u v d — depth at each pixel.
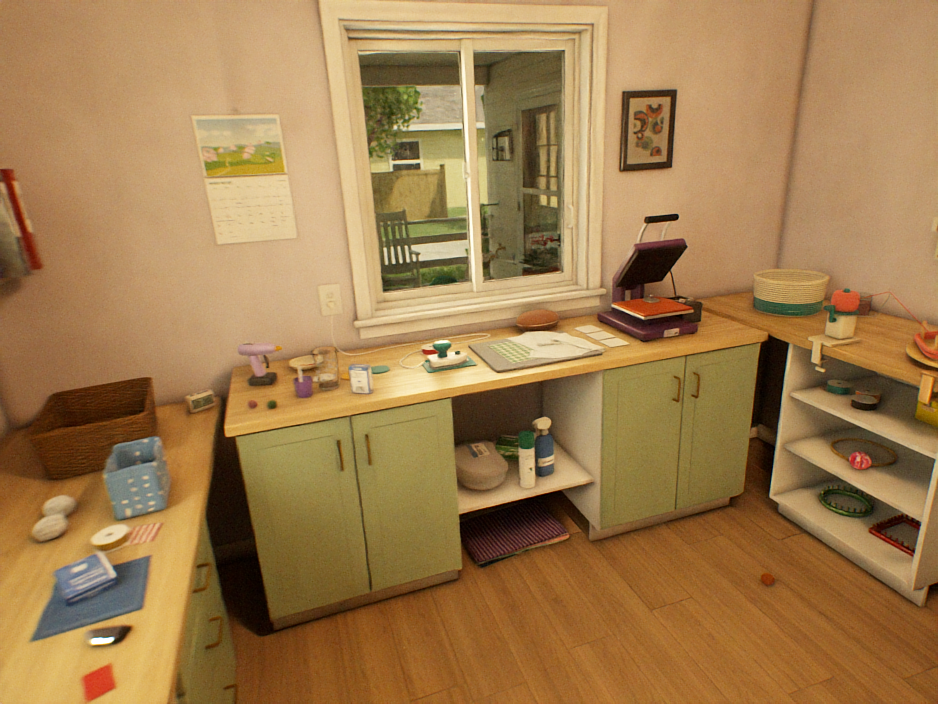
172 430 2.038
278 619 2.072
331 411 1.878
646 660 1.950
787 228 2.957
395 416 1.970
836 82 2.613
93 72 1.900
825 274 2.615
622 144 2.547
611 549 2.479
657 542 2.510
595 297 2.735
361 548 2.077
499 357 2.221
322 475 1.944
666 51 2.507
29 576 1.351
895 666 1.902
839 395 2.404
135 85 1.943
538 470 2.439
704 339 2.343
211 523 2.463
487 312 2.577
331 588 2.083
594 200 2.591
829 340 2.219
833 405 2.319
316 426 1.889
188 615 1.351
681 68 2.552
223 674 1.656
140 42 1.916
